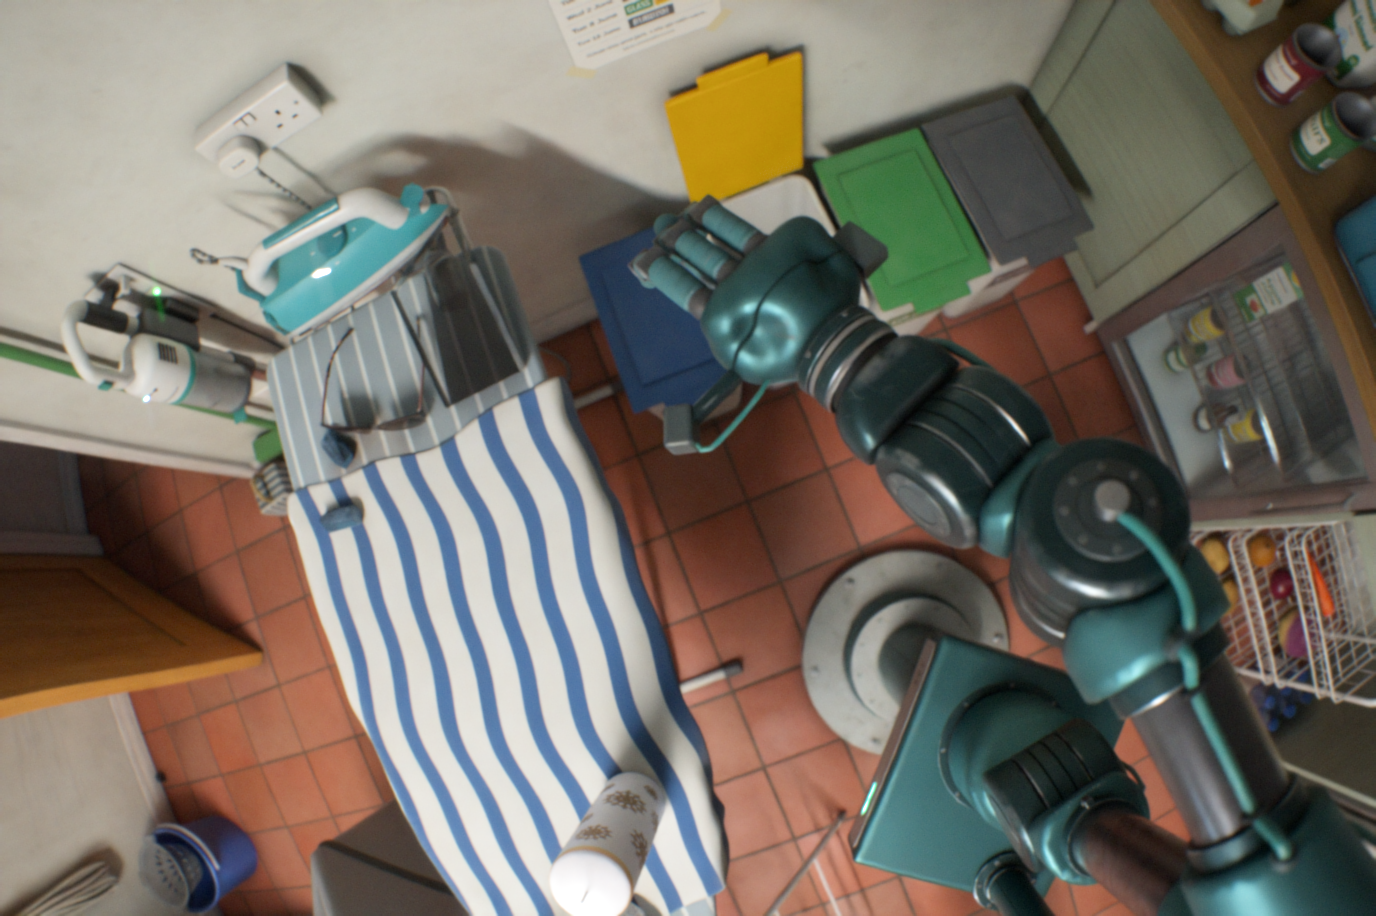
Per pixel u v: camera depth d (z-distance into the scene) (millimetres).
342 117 767
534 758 792
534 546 816
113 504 1851
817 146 1353
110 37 453
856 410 370
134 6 440
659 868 768
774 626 1648
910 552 1592
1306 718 1284
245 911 1686
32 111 475
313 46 628
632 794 714
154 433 1264
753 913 1582
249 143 665
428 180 982
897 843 819
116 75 488
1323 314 810
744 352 404
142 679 1234
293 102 657
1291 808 219
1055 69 1234
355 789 1693
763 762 1621
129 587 1699
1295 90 717
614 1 776
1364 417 781
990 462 335
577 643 801
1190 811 252
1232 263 996
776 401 1696
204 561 1794
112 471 1863
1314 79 685
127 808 1553
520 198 1139
